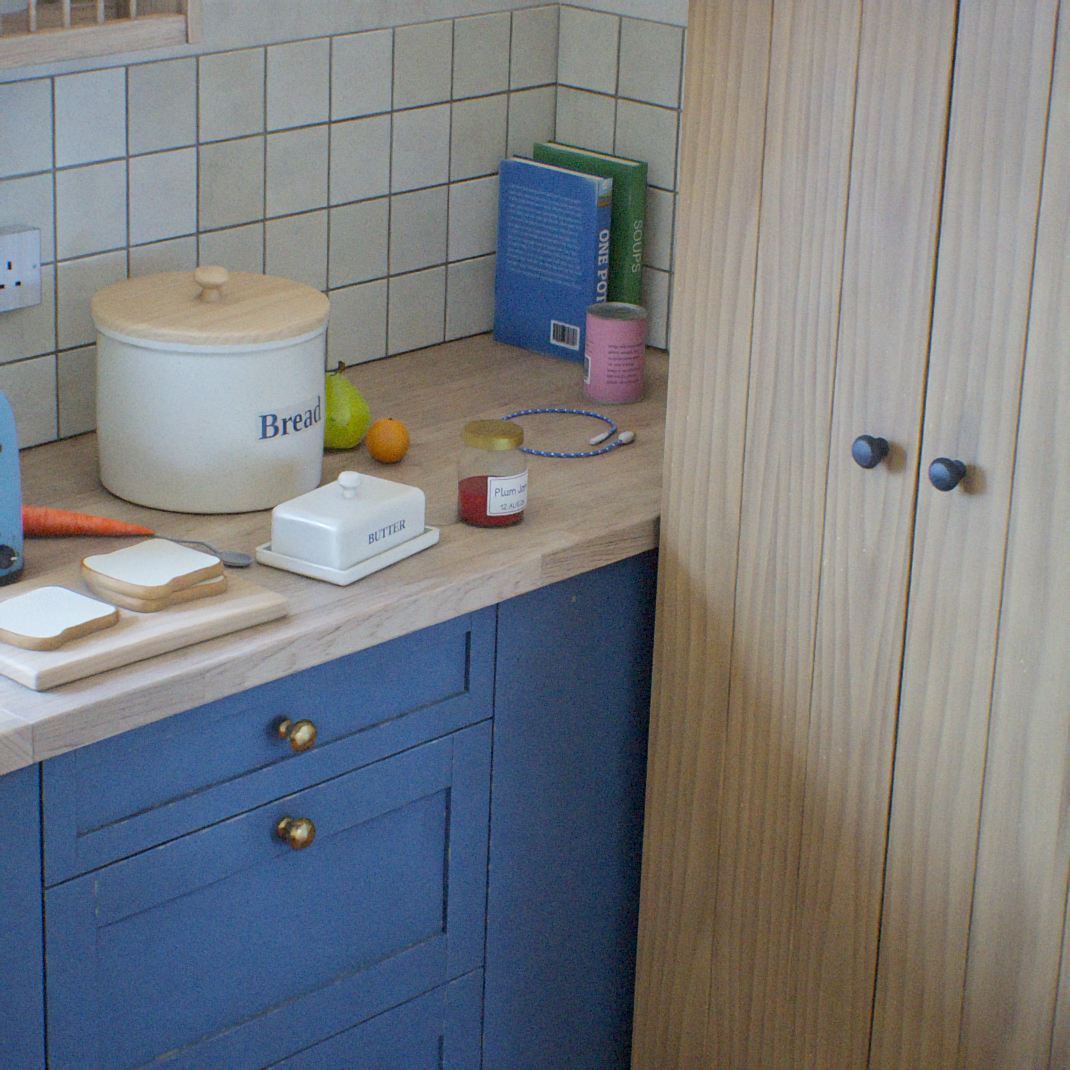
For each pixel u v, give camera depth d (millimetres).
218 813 2842
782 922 3166
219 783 2838
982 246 2794
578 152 3721
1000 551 2858
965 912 2988
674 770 3227
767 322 2996
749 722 3135
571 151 3711
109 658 2697
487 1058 3259
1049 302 2756
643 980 3334
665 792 3244
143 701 2676
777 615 3074
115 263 3326
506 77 3723
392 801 3028
